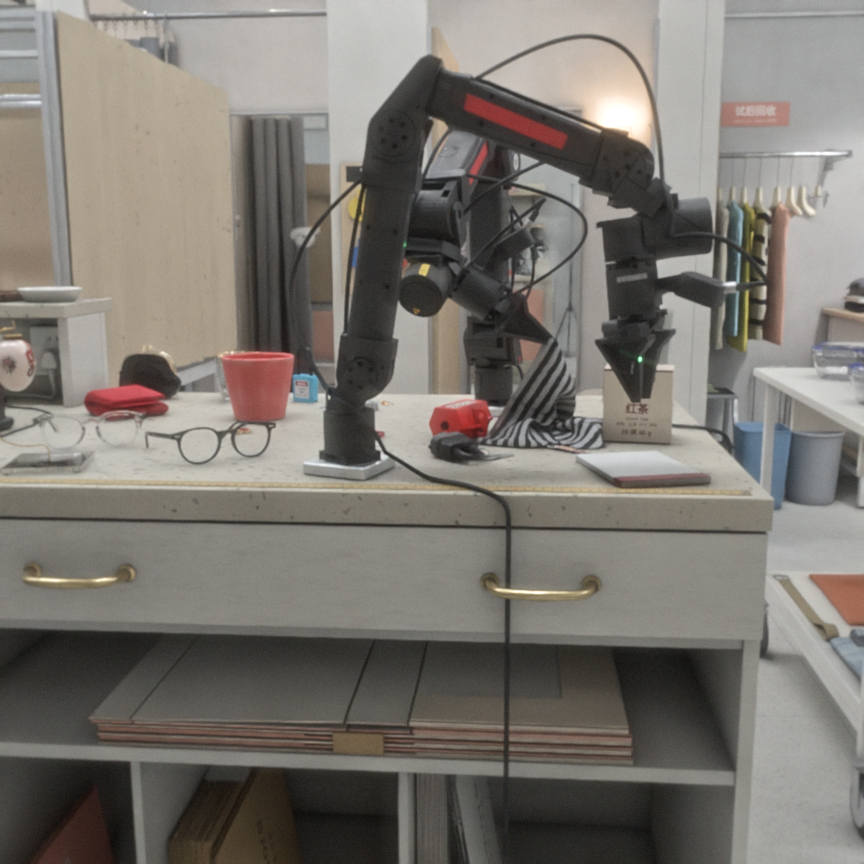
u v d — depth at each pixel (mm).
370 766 1165
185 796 1390
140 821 1234
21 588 1136
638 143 1059
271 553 1102
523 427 1318
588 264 4990
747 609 1068
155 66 2812
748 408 5054
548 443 1314
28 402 1704
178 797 1361
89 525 1115
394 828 1833
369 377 1117
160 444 1338
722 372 5032
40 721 1253
